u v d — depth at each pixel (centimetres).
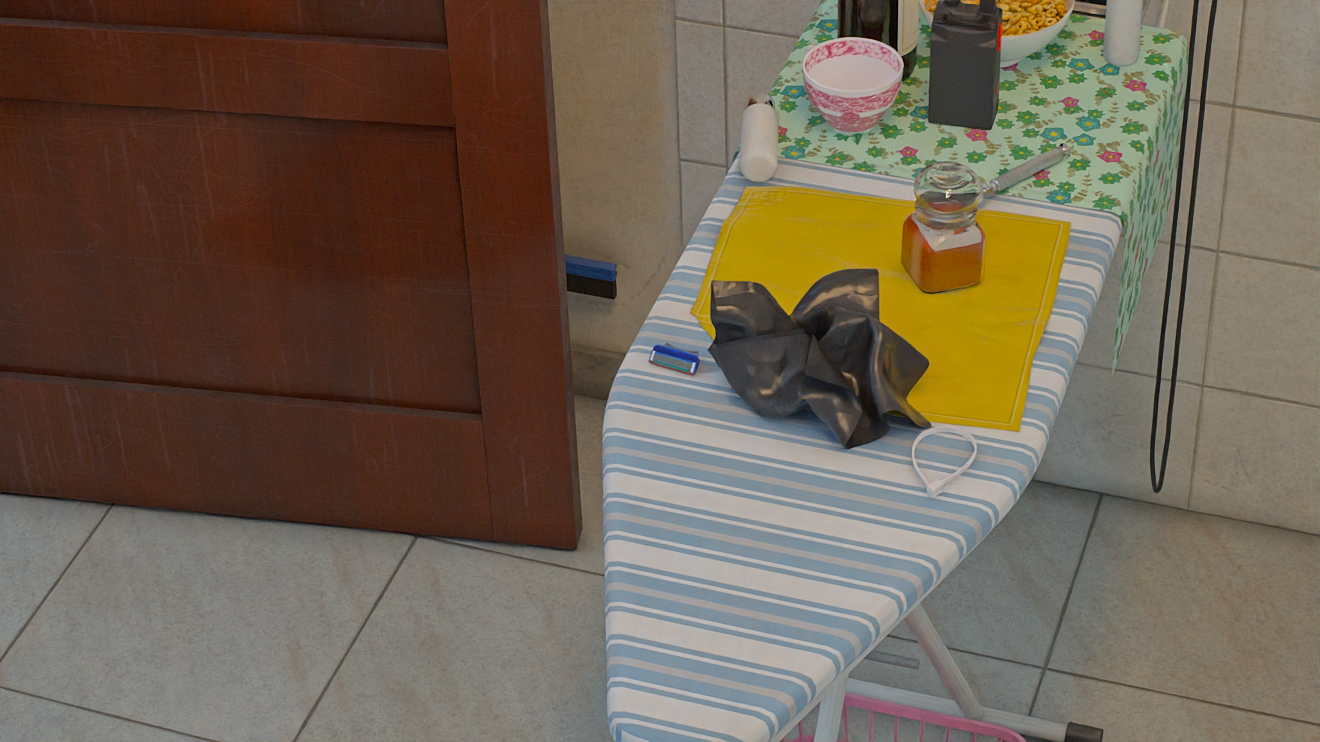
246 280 324.2
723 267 237.7
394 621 332.1
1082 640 325.1
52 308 332.5
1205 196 313.1
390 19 297.5
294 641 330.0
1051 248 238.1
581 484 350.5
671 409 223.2
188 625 332.8
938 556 208.8
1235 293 319.8
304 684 324.3
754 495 214.6
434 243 315.6
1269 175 308.5
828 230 241.1
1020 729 312.0
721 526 212.0
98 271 327.5
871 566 207.8
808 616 203.9
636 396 224.7
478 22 294.0
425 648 328.3
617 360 358.5
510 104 299.9
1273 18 296.1
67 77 308.4
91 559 342.7
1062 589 332.1
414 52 297.9
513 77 297.6
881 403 216.0
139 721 320.3
